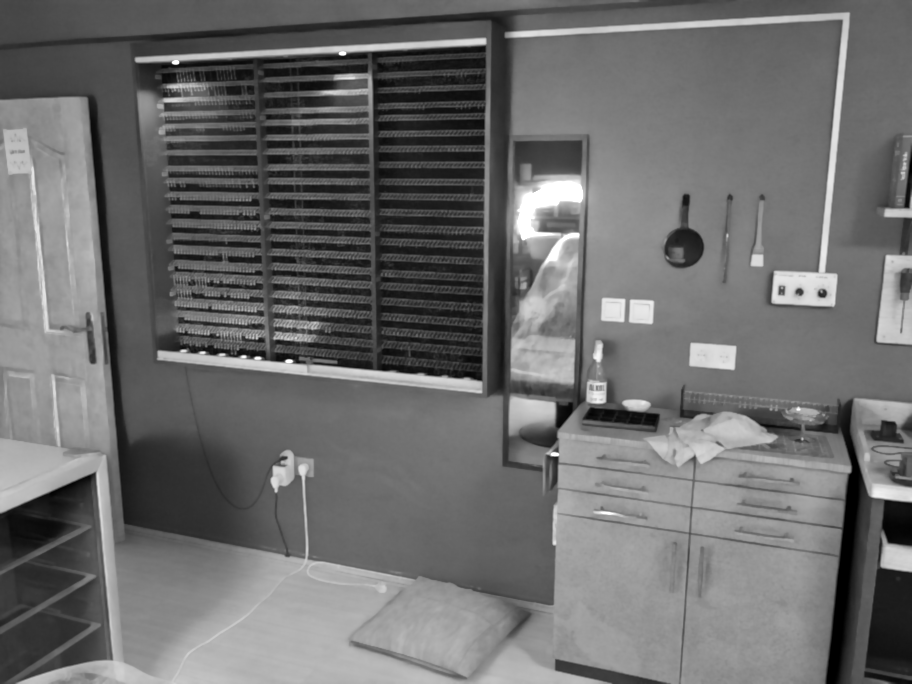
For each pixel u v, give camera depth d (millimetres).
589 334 2933
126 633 3054
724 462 2442
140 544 3788
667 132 2708
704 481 2482
